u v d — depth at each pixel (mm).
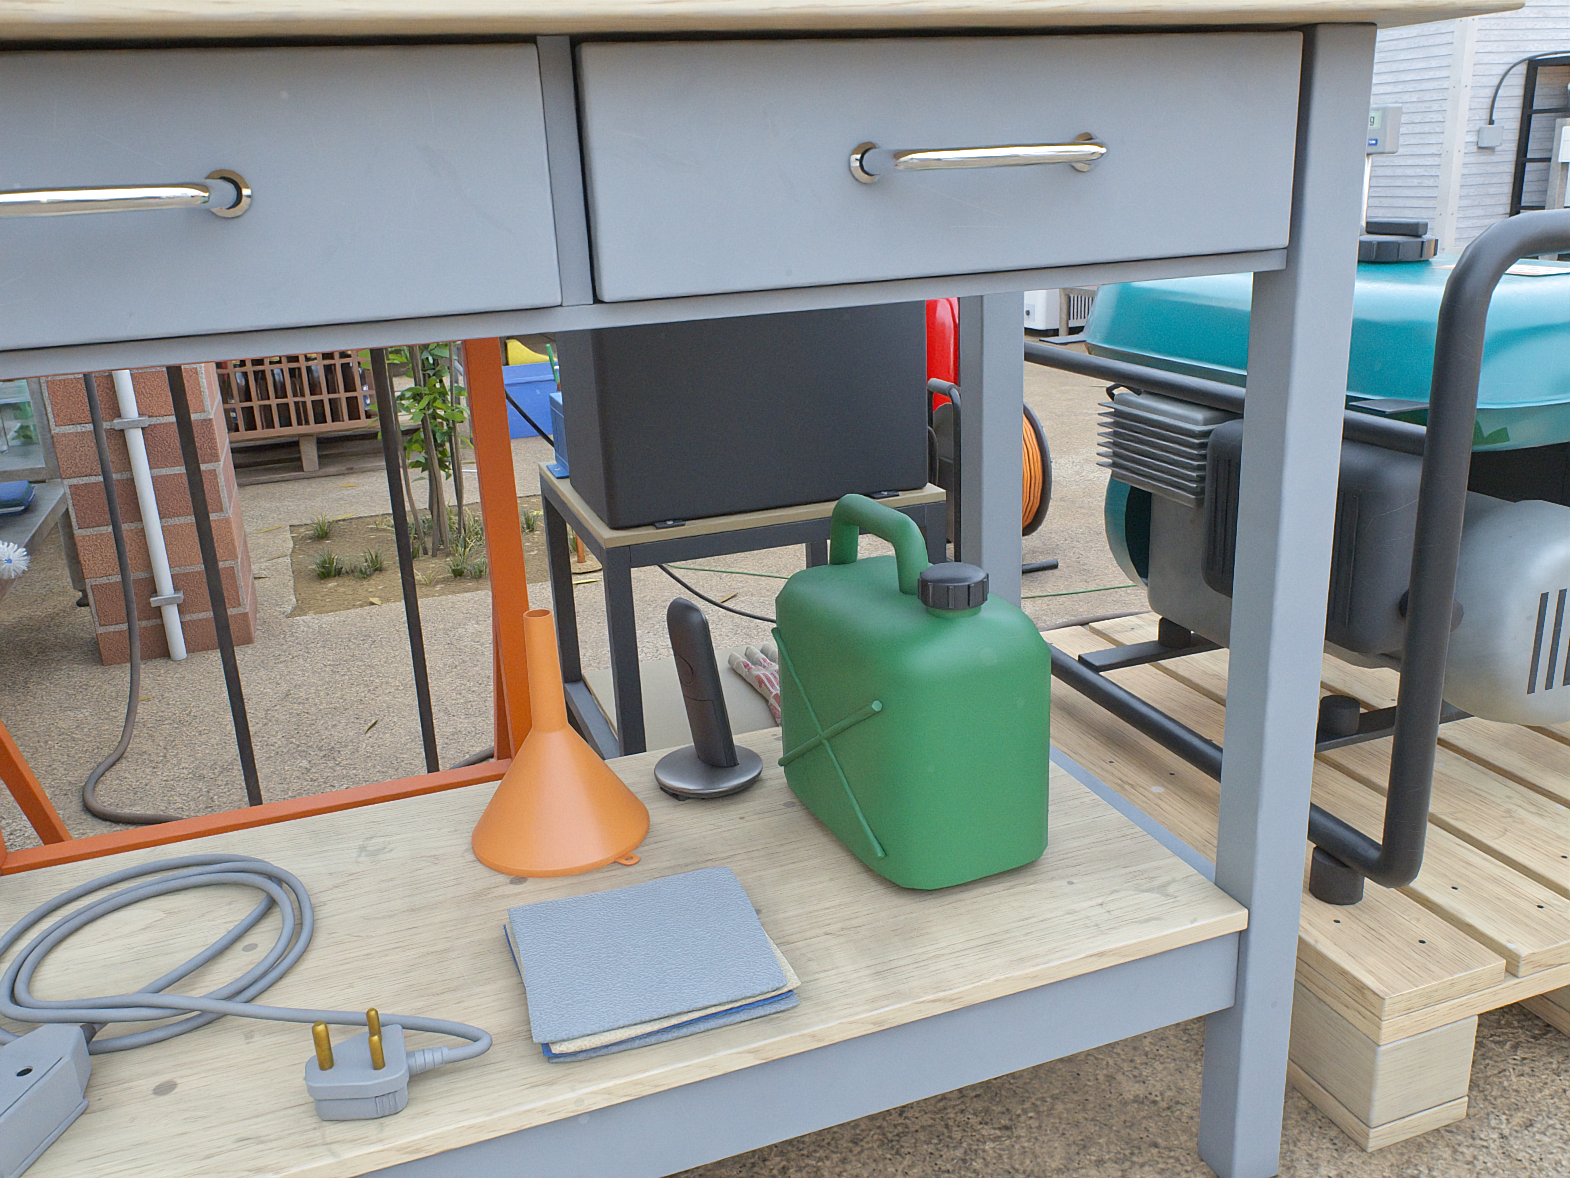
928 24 644
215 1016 843
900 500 1402
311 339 611
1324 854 1105
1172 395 1217
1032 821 957
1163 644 1480
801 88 643
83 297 561
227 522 2205
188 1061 808
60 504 2313
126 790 1740
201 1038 829
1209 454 1216
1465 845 1179
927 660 893
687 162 634
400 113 584
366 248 595
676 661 1100
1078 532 2704
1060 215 711
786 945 898
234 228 574
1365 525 1044
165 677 2137
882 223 677
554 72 615
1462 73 4413
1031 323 5514
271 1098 772
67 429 2083
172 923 960
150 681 2123
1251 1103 969
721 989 817
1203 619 1398
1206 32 715
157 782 1759
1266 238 761
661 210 636
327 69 570
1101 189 716
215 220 571
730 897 916
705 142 635
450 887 992
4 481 2575
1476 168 4548
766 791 1119
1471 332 893
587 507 1417
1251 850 905
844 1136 1065
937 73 665
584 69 607
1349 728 1238
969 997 848
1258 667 869
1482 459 1458
